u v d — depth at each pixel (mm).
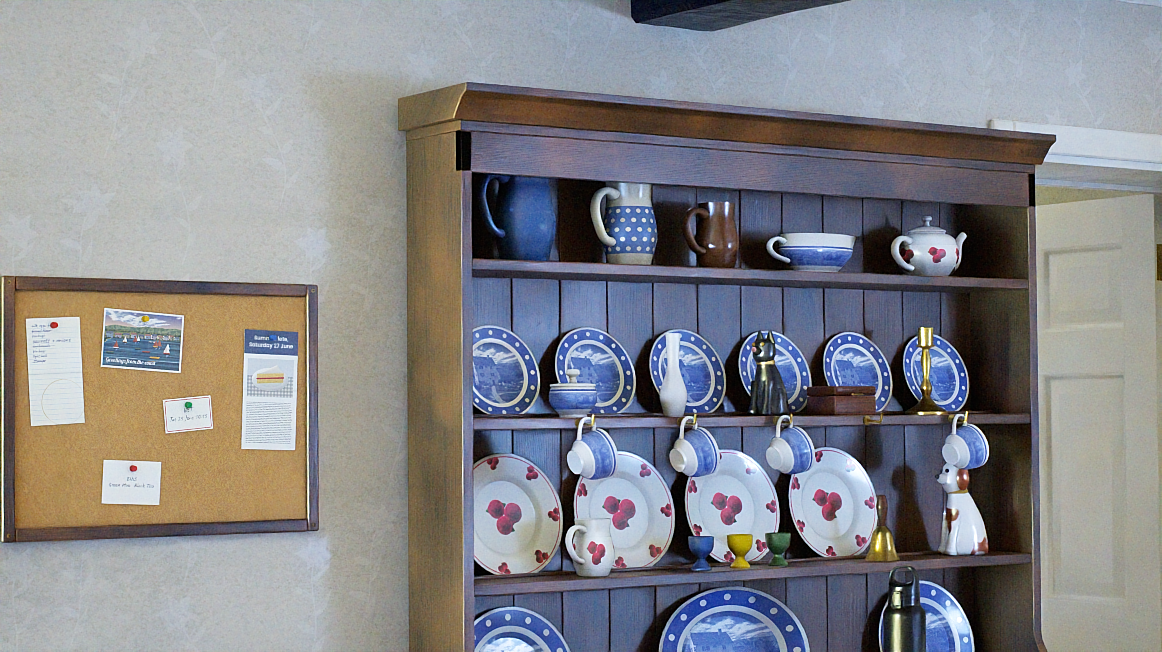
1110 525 5728
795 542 4457
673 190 4318
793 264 4359
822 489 4485
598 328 4210
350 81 3973
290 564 3877
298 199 3909
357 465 3956
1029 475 4594
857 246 4573
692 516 4273
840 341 4527
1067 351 5853
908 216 4653
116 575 3699
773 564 4261
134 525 3701
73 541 3659
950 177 4489
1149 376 5625
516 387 4072
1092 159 5012
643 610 4246
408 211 3997
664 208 4305
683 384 4143
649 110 4039
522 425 3910
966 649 4649
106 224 3710
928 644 4616
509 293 4103
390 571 3985
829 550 4440
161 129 3770
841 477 4514
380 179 4001
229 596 3811
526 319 4122
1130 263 5681
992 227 4690
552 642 4103
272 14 3892
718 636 4327
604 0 4285
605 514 4183
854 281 4343
